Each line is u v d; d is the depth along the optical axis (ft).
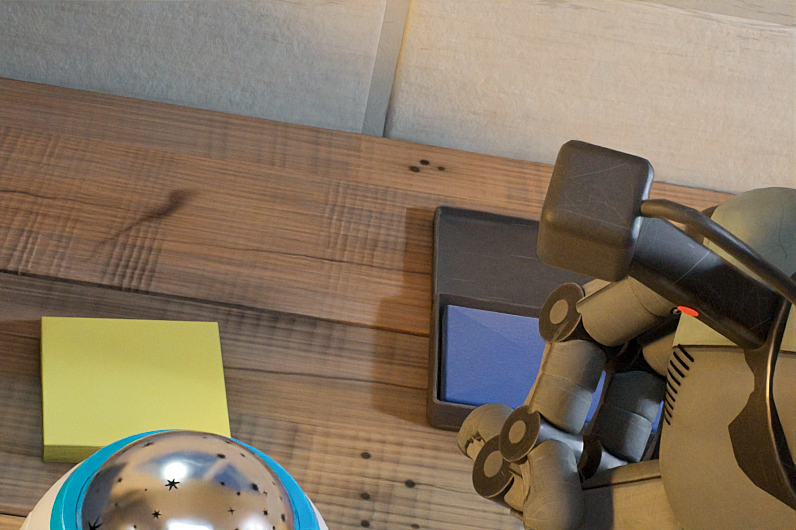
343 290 3.204
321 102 3.521
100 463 2.433
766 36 3.404
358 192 3.389
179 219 3.263
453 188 3.439
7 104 3.404
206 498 2.313
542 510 1.520
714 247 1.451
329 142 3.474
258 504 2.342
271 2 3.399
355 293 3.203
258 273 3.200
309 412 2.996
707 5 3.379
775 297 1.379
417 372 3.096
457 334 3.102
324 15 3.412
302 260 3.240
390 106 3.522
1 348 2.986
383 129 3.555
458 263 3.282
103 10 3.418
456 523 2.884
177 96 3.521
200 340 3.018
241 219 3.288
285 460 2.917
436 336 3.081
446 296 3.157
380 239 3.309
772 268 1.292
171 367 2.967
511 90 3.487
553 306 1.589
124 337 2.996
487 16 3.397
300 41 3.445
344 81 3.492
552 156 3.570
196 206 3.293
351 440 2.968
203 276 3.173
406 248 3.304
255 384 3.019
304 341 3.105
